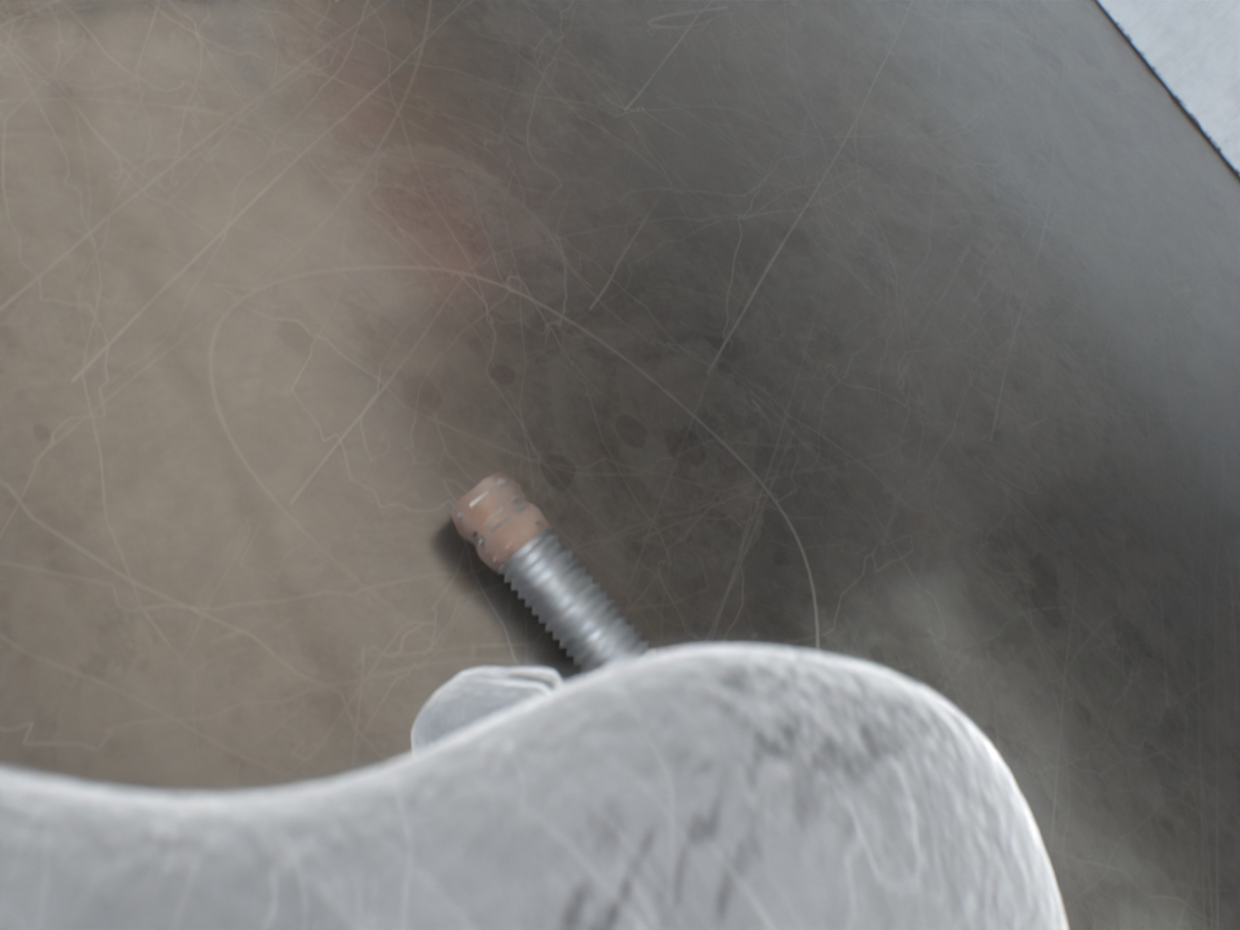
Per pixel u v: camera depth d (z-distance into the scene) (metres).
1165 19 0.479
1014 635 0.230
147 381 0.157
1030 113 0.387
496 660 0.163
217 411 0.160
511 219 0.215
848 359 0.250
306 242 0.185
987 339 0.288
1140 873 0.212
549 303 0.208
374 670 0.152
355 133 0.205
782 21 0.322
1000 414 0.272
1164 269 0.376
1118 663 0.244
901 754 0.053
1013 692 0.220
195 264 0.171
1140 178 0.410
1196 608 0.273
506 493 0.165
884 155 0.312
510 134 0.229
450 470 0.176
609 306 0.217
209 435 0.157
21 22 0.178
